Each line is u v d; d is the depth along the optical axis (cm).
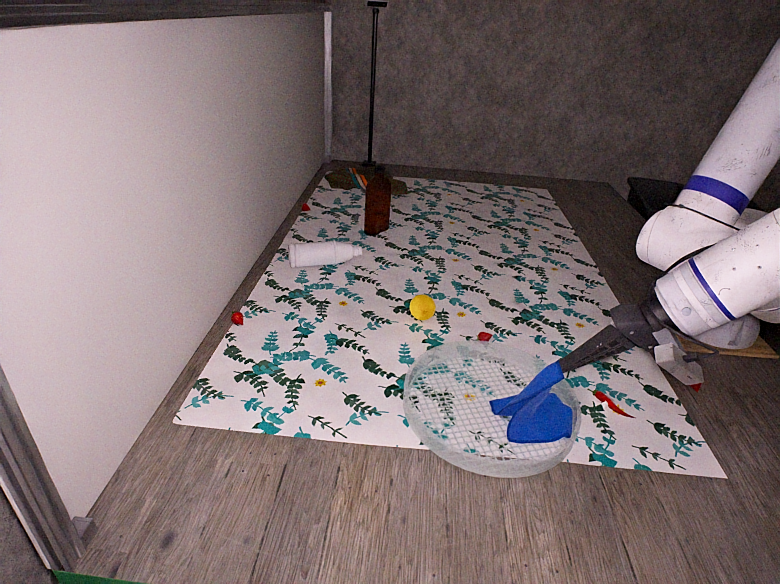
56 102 54.4
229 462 76.1
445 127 284.8
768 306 64.1
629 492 75.5
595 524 70.3
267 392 90.1
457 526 69.0
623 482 77.1
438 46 263.5
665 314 67.6
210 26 91.9
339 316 113.0
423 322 112.8
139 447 77.4
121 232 69.7
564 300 125.7
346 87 277.8
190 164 89.5
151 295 79.8
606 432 86.3
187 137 87.3
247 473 74.6
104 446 69.8
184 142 86.3
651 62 258.8
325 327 109.1
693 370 64.8
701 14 245.5
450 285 128.7
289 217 162.2
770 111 72.8
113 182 66.7
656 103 268.8
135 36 68.2
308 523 68.0
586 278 136.9
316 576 61.7
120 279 70.5
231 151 108.9
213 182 100.7
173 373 90.1
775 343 277.2
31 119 51.0
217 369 94.7
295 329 107.7
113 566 60.8
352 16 259.3
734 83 260.2
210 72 94.1
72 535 59.2
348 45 266.6
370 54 268.1
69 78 56.0
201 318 100.8
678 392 96.9
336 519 68.8
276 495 71.6
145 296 77.9
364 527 68.0
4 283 49.5
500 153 289.8
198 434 80.6
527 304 122.9
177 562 61.9
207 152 96.4
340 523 68.3
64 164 56.7
